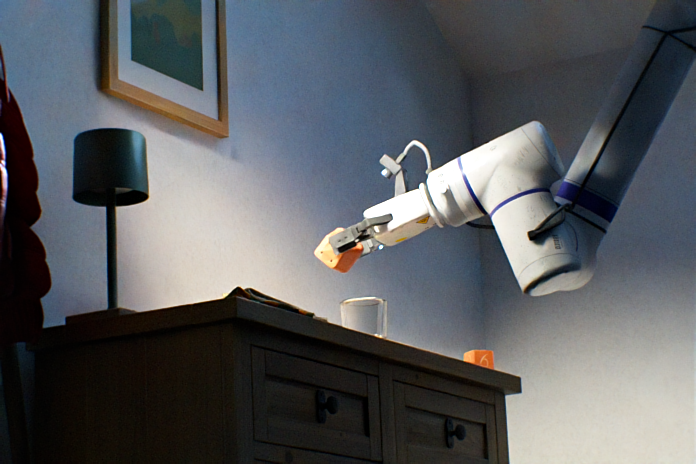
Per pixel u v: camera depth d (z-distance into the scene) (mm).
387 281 3856
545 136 3031
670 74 3123
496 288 4214
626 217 4095
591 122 4175
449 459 3167
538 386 4123
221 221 3361
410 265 3953
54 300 2923
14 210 2682
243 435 2645
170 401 2692
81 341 2761
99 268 3034
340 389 2895
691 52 3135
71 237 2984
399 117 4014
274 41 3617
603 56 4190
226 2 3490
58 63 3025
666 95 3129
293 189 3592
